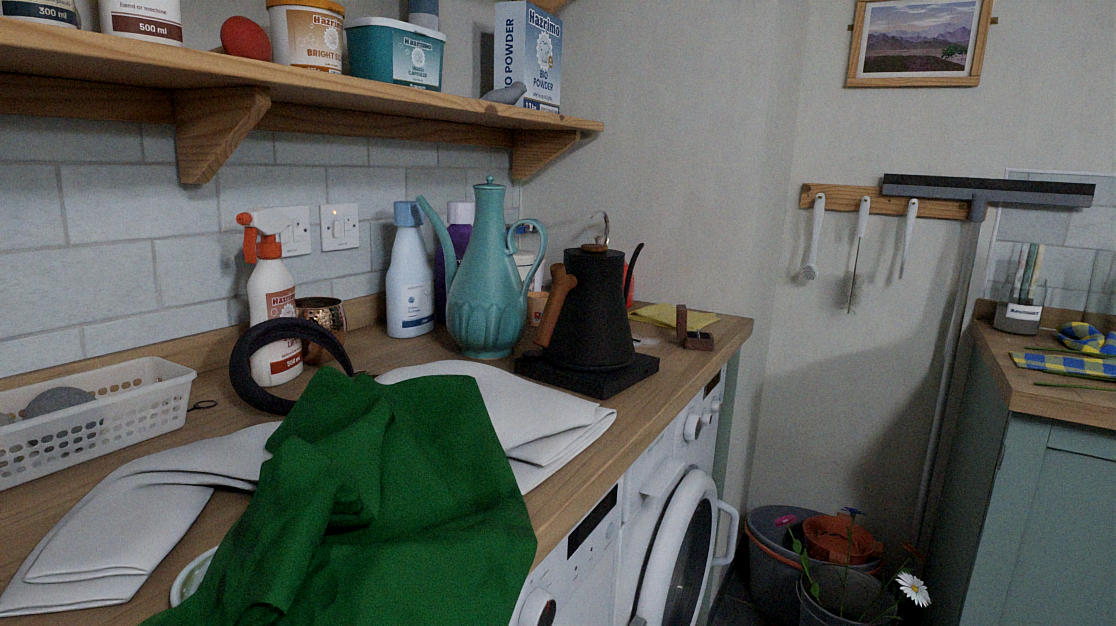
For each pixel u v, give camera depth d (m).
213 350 0.906
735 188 1.349
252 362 0.844
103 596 0.428
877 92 1.566
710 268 1.411
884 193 1.566
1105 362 1.141
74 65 0.578
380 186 1.176
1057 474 1.054
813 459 1.829
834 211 1.672
